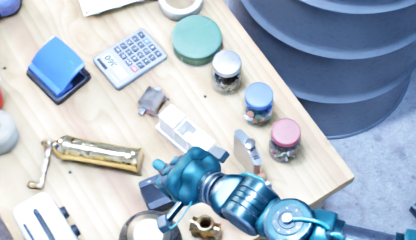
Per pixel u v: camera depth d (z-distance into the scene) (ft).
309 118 7.015
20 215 6.032
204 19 7.142
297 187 6.777
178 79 7.085
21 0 7.291
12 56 7.080
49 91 6.918
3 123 6.593
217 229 6.437
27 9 7.260
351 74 8.794
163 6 7.205
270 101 6.686
